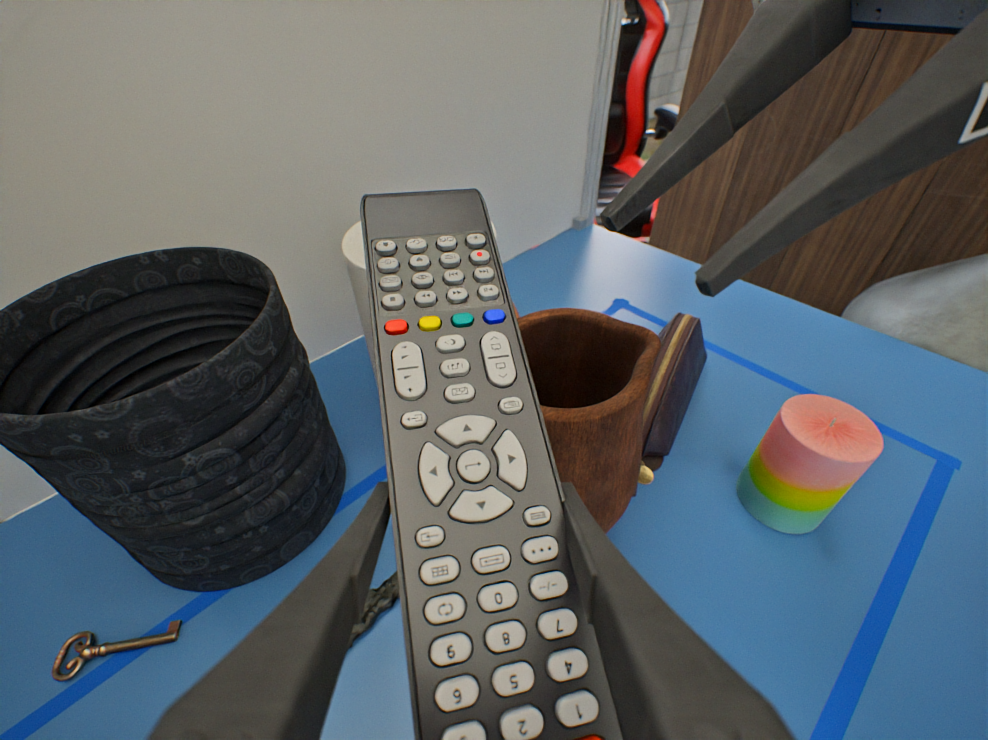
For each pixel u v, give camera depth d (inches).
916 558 14.57
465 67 20.52
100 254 14.72
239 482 12.08
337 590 3.58
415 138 20.48
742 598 13.84
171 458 10.56
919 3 4.55
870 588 13.95
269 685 2.74
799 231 4.30
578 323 13.08
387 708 12.07
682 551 14.95
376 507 4.88
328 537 15.63
